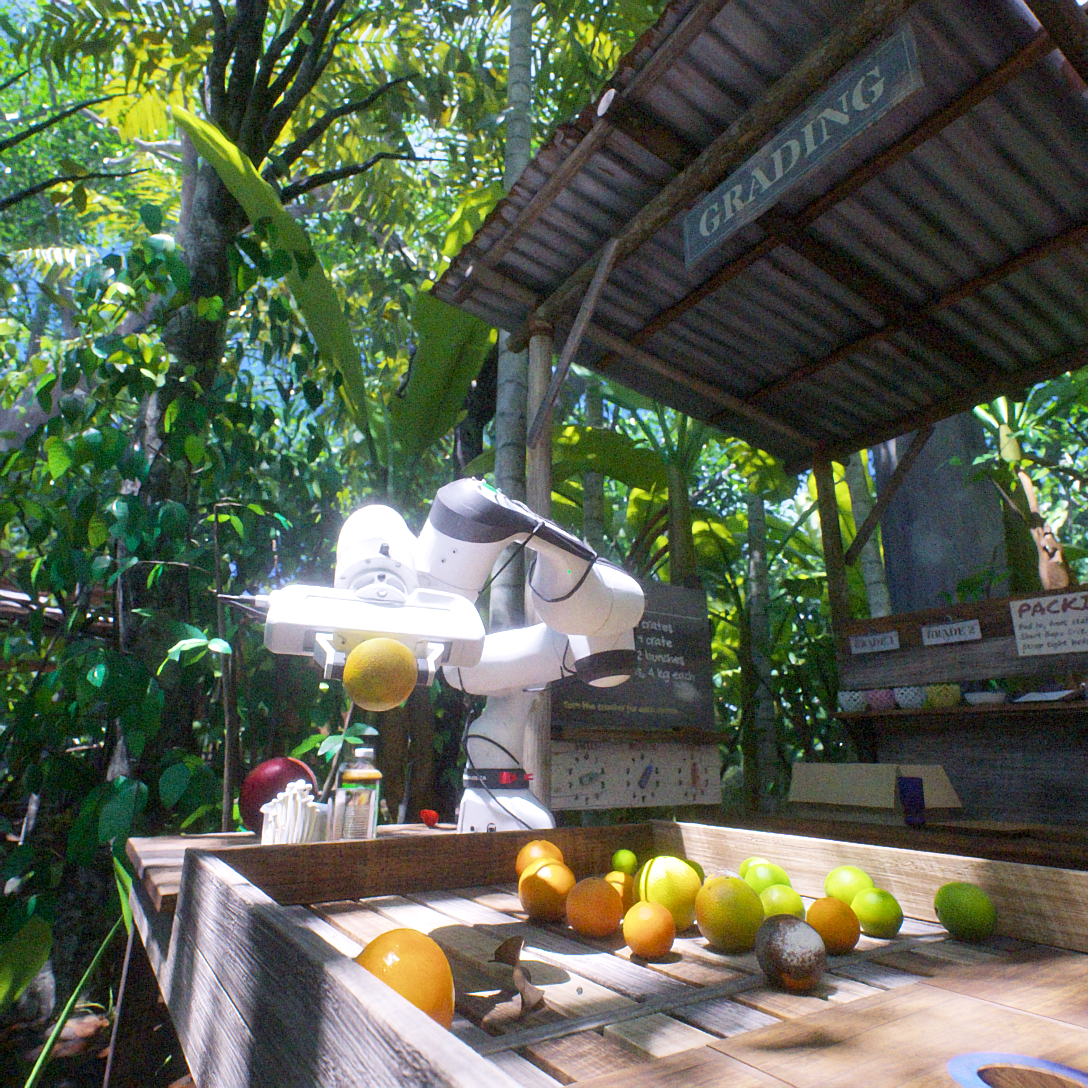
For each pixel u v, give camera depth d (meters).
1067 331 2.369
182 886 0.836
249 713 2.157
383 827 1.589
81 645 3.339
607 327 2.552
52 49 4.057
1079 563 22.721
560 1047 0.477
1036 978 0.634
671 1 1.506
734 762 4.404
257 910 0.533
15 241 11.121
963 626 2.316
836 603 2.860
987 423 3.569
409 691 0.586
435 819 1.611
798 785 2.261
